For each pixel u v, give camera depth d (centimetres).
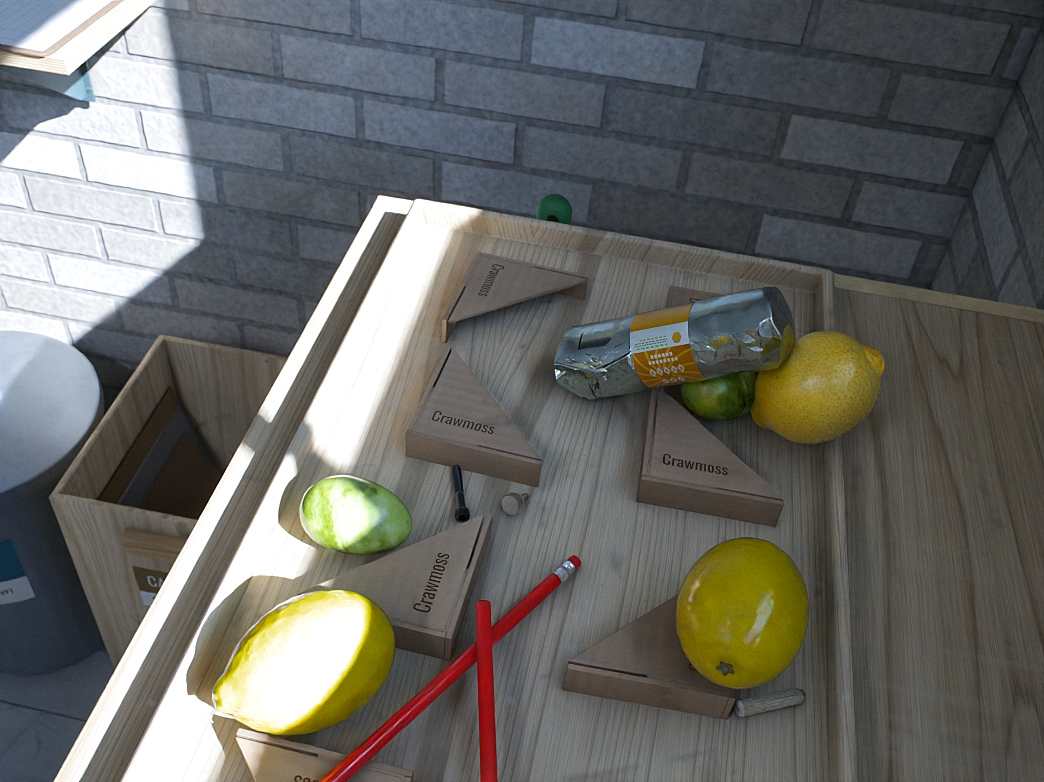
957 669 52.7
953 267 131.2
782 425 58.2
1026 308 76.0
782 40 122.0
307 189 150.4
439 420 58.8
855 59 121.8
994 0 114.3
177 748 45.5
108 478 158.7
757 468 60.5
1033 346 72.7
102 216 161.7
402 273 71.8
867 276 141.5
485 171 142.4
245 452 60.2
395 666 49.2
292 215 154.1
